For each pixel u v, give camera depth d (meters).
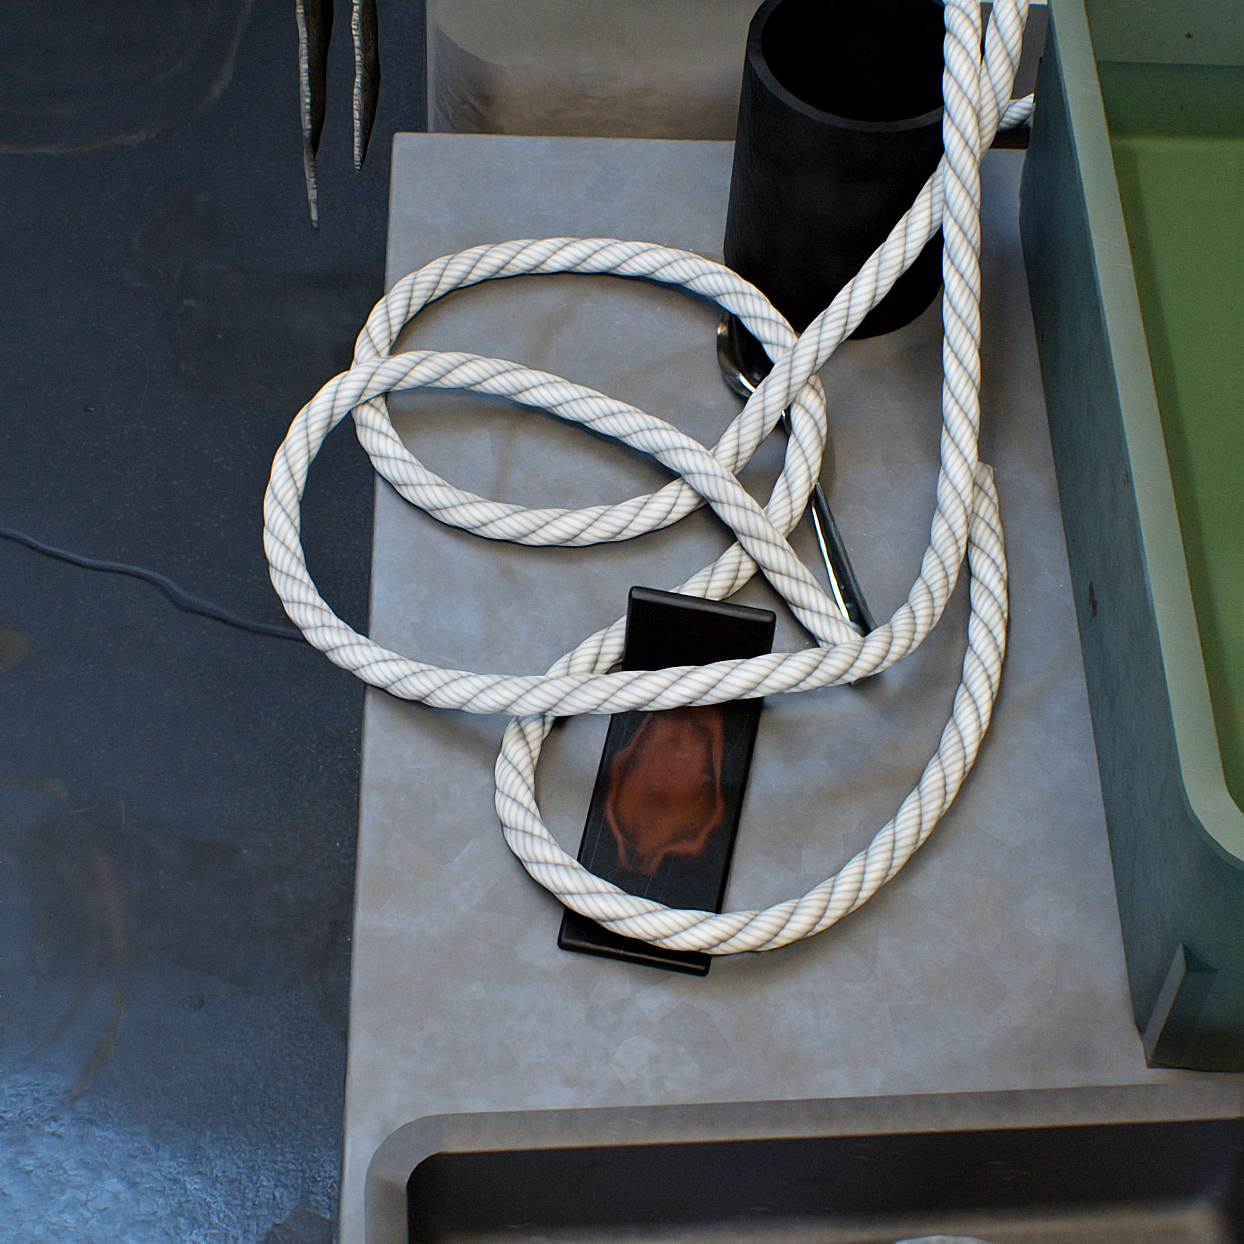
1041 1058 0.752
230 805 1.789
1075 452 0.836
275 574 0.842
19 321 2.036
